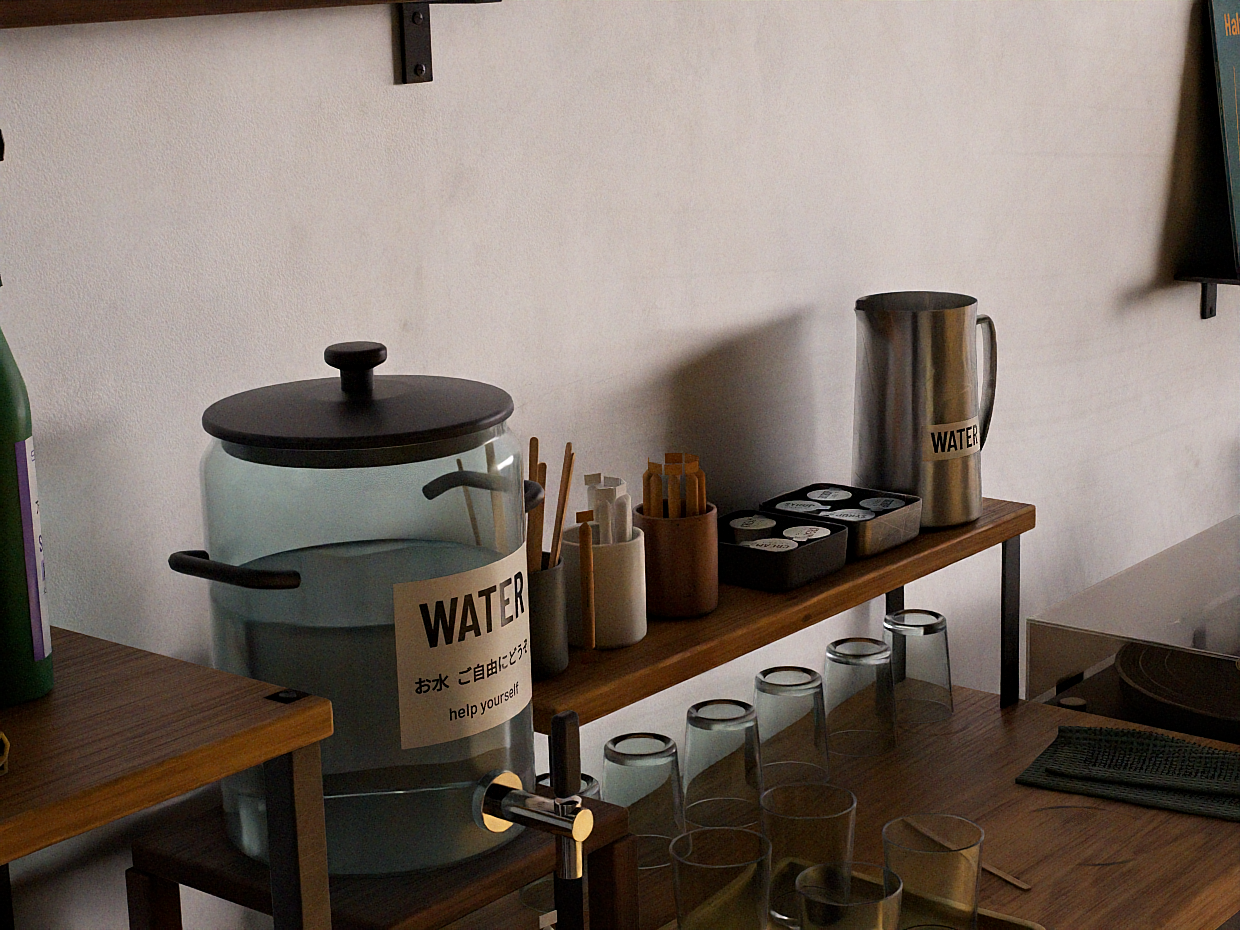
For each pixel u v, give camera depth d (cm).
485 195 149.8
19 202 121.9
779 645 182.8
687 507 156.6
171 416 131.7
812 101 177.0
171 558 120.4
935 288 194.4
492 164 149.9
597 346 160.6
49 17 112.9
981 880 154.1
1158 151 223.0
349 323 141.7
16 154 121.4
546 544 159.0
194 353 132.4
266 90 134.2
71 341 125.6
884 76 184.3
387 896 121.3
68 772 96.6
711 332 170.7
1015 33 199.3
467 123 147.6
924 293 183.0
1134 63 217.0
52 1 112.9
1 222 121.2
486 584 122.2
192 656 135.2
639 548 151.0
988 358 184.2
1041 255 207.8
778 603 160.2
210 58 130.7
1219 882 153.1
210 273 132.6
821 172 179.2
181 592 133.9
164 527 132.3
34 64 121.5
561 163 155.2
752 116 171.3
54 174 123.4
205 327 132.8
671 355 167.3
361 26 139.4
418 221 145.3
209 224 132.1
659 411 167.0
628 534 151.1
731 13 167.7
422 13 142.7
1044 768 172.8
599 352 160.8
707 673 175.7
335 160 139.1
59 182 123.7
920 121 189.3
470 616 121.7
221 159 132.2
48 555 126.2
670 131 163.9
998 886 153.1
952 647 204.1
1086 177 212.5
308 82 136.6
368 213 141.8
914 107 188.3
